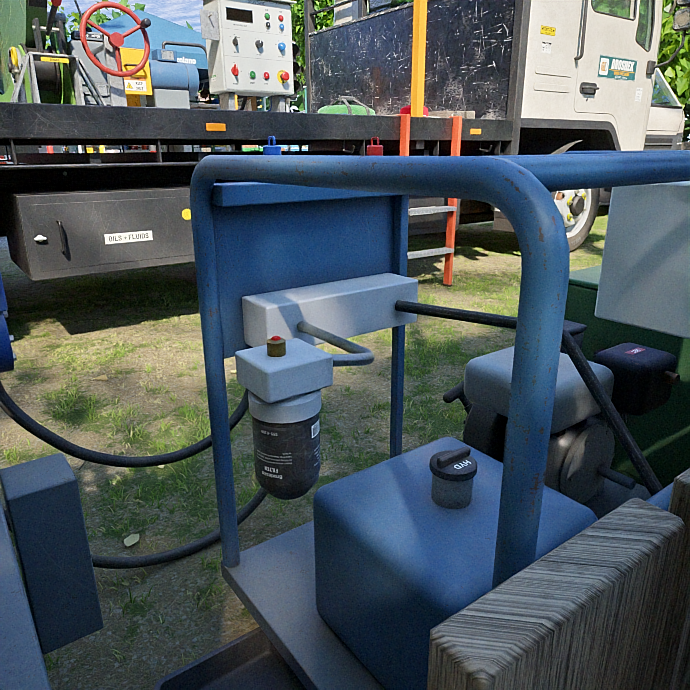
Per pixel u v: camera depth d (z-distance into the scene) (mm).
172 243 2584
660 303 831
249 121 2571
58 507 588
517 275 3812
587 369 835
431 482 848
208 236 837
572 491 1080
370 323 977
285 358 636
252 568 1022
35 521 577
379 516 770
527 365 393
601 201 4845
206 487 1462
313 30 5146
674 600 199
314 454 674
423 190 445
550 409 405
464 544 714
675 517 166
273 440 648
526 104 3785
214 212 849
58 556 601
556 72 3866
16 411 1003
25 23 2392
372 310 972
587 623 140
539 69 3759
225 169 710
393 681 750
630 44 4284
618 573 146
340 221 987
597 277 1408
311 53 5165
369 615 767
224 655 929
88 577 627
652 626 170
